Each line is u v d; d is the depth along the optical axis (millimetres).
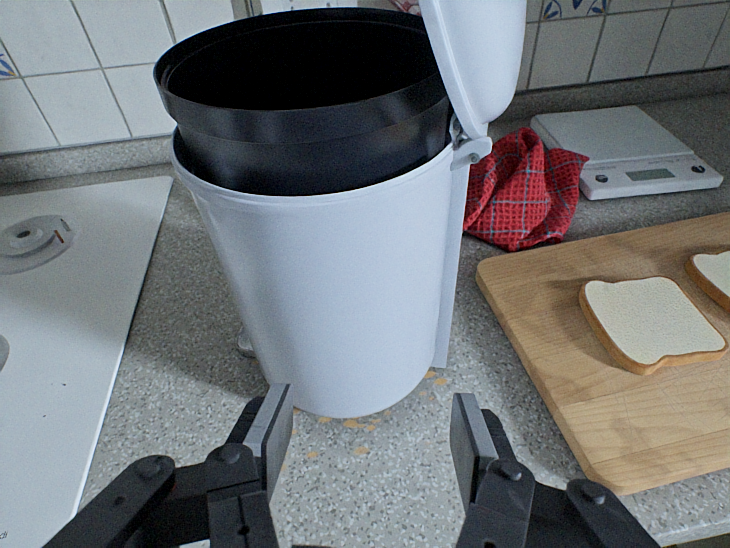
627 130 645
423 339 325
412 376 343
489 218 503
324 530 307
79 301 474
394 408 371
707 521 300
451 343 416
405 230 237
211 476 110
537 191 504
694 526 298
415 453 343
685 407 340
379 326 278
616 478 305
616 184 557
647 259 459
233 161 205
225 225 233
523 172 496
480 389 380
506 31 161
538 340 392
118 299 474
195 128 199
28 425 371
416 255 257
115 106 630
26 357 423
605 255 466
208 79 276
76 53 579
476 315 439
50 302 476
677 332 376
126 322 449
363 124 188
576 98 731
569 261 462
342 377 306
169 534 111
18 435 365
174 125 661
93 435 362
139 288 485
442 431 355
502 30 157
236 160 204
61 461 347
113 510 98
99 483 339
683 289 427
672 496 312
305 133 185
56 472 341
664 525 299
